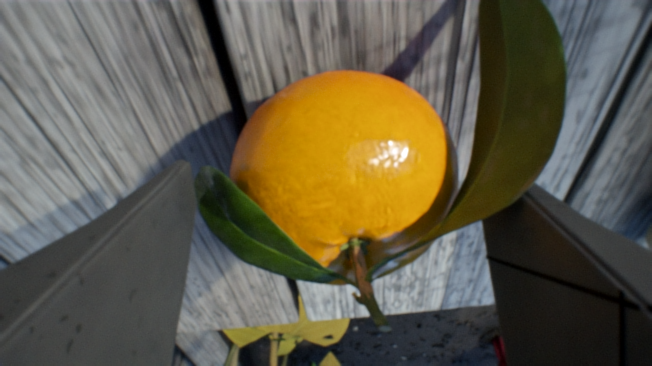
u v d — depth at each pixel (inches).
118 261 2.54
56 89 4.30
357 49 4.14
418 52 4.20
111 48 4.00
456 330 30.63
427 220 3.51
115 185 5.40
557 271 2.51
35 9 3.68
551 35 3.09
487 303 8.47
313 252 3.50
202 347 25.13
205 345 24.93
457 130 4.99
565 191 5.96
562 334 2.47
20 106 4.43
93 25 3.82
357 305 8.22
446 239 6.68
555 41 3.06
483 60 3.75
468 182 3.61
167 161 5.13
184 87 4.37
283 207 3.29
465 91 4.58
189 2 3.75
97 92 4.35
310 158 3.17
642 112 4.94
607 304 2.08
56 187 5.37
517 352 3.05
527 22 3.27
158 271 3.06
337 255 3.65
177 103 4.51
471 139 5.11
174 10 3.76
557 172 5.64
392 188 3.23
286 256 3.48
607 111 5.21
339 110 3.23
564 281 2.43
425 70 4.35
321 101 3.29
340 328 15.25
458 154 5.29
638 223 6.67
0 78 4.17
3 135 4.70
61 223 5.91
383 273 3.87
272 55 4.14
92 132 4.74
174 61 4.14
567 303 2.42
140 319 2.81
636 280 2.01
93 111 4.53
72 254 2.30
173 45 4.01
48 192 5.43
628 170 5.70
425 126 3.38
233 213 3.46
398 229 3.40
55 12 3.71
